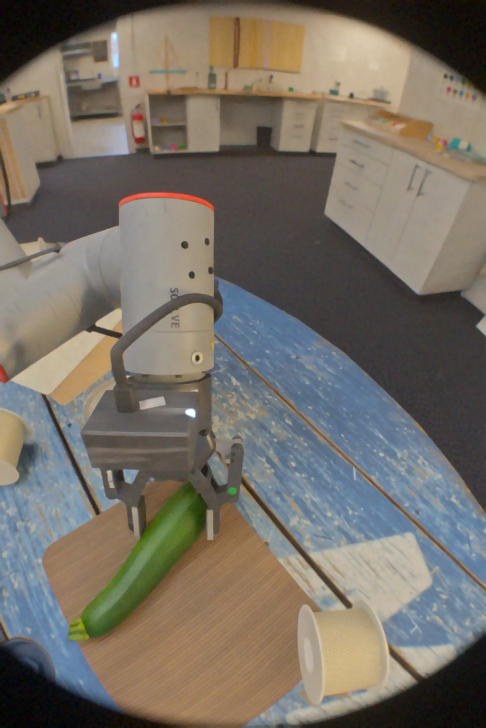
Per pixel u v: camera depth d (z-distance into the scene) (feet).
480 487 3.861
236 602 0.997
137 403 0.683
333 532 1.179
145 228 0.752
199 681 0.831
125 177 11.847
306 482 1.316
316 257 7.871
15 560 1.035
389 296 6.837
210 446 0.948
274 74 13.737
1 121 7.451
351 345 5.658
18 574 1.004
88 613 0.855
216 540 1.134
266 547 1.125
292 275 7.210
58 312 0.865
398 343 5.765
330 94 14.534
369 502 1.264
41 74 11.082
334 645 0.731
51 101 12.085
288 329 1.999
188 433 0.606
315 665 0.729
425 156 5.348
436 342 5.850
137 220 0.755
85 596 0.974
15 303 0.787
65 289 0.875
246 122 14.845
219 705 0.782
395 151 6.115
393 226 6.694
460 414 4.690
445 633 0.921
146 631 0.920
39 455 1.332
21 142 8.762
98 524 1.145
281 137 14.402
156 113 13.525
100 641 0.885
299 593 1.022
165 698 0.787
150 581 0.938
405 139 6.203
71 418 1.474
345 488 1.303
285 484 1.306
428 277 6.131
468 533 1.173
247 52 12.703
